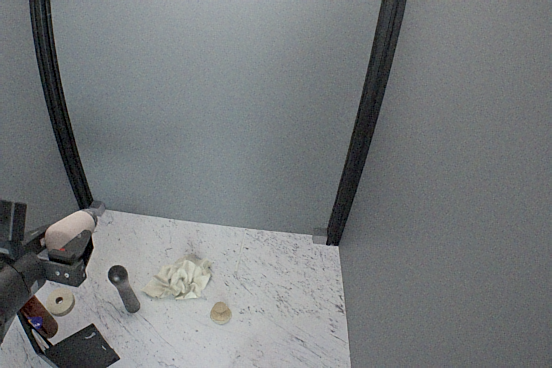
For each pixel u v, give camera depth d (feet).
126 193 2.874
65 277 0.937
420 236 1.333
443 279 1.079
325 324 2.280
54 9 1.773
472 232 0.940
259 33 1.947
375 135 2.182
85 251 1.170
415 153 1.483
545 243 0.601
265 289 2.505
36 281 0.872
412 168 1.505
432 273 1.172
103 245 2.639
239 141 2.474
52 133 2.302
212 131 2.427
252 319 2.259
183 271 2.358
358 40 1.939
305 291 2.526
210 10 1.853
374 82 1.989
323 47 1.987
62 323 1.925
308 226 3.017
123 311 2.138
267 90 2.201
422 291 1.228
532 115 0.681
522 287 0.656
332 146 2.463
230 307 2.324
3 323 0.676
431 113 1.329
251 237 2.978
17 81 1.741
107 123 2.401
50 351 1.305
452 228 1.073
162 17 1.876
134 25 1.904
